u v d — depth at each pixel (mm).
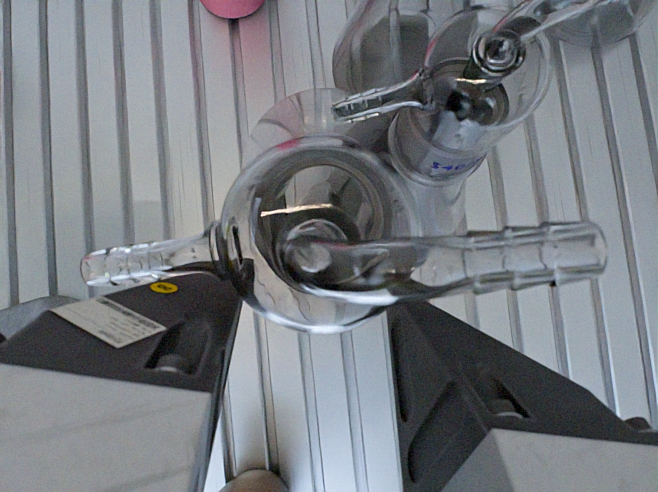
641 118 371
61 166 379
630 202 365
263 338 374
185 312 81
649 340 356
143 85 383
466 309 362
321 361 360
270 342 362
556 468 59
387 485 351
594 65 388
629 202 365
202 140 390
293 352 361
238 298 93
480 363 86
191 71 383
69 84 385
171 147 378
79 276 370
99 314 73
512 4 385
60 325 67
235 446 356
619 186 374
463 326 105
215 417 85
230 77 382
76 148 380
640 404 351
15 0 393
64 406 51
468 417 69
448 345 92
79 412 51
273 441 367
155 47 393
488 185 369
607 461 62
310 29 397
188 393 56
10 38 403
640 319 364
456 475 70
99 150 379
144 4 390
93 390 53
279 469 354
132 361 62
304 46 383
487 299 361
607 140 372
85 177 384
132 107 382
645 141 369
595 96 374
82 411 51
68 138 381
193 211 373
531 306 360
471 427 68
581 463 60
